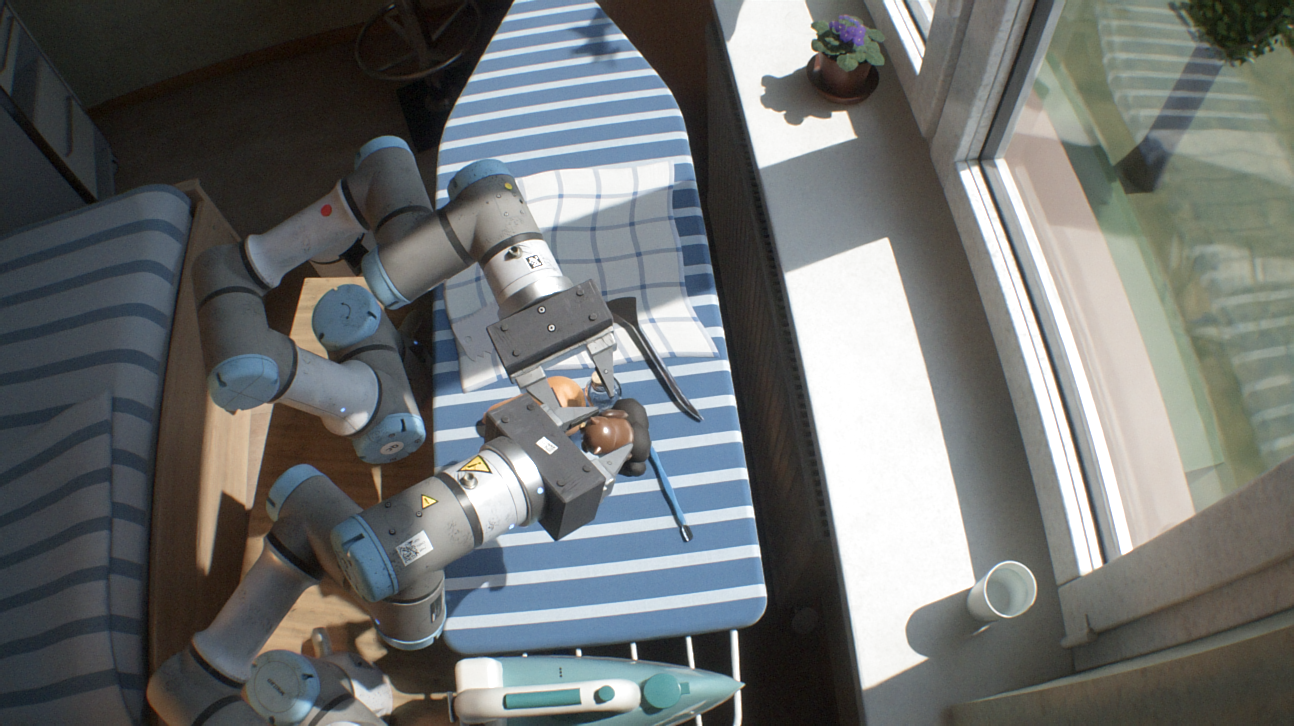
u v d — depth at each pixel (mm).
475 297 1050
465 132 1170
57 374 1455
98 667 1168
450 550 577
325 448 1140
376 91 2423
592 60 1215
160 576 1418
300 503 647
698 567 893
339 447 1140
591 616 877
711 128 1651
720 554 897
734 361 1960
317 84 2467
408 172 784
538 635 872
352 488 1113
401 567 551
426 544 562
